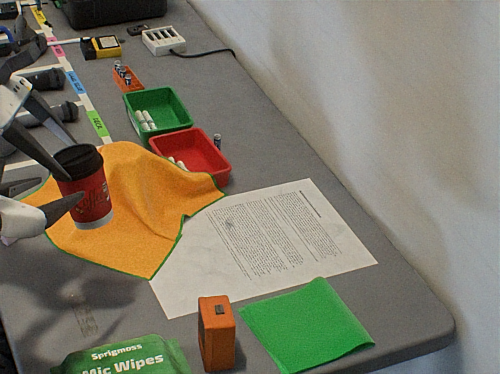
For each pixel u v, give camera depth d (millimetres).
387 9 1727
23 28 2418
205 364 1549
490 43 1459
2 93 1433
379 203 1916
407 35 1682
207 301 1549
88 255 1786
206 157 2056
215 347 1528
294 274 1771
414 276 1781
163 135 2043
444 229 1703
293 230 1878
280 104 2281
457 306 1714
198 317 1579
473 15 1485
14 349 1584
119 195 1849
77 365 1490
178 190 1924
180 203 1928
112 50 2407
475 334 1676
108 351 1518
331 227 1891
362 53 1851
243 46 2425
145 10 2568
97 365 1492
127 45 2476
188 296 1709
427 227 1758
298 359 1585
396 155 1811
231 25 2472
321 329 1648
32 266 1755
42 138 2103
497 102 1475
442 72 1603
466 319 1694
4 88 1446
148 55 2436
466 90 1548
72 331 1623
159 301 1695
